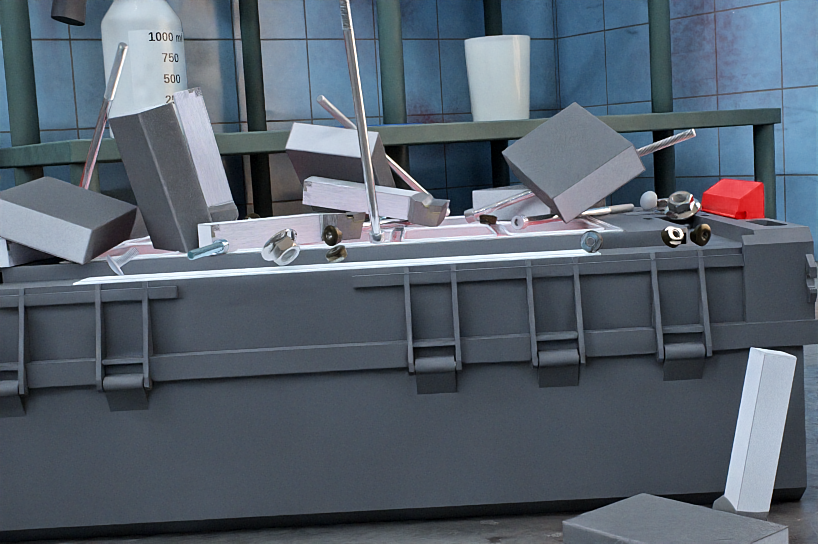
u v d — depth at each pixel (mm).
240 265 790
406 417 752
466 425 752
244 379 750
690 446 752
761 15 2130
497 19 2437
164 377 746
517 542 718
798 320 742
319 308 752
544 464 754
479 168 2519
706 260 744
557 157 898
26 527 761
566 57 2579
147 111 795
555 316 751
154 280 752
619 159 864
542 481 755
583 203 871
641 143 2416
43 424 754
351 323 753
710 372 747
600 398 749
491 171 2536
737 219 851
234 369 745
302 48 2283
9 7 1471
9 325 755
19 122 1486
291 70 2273
